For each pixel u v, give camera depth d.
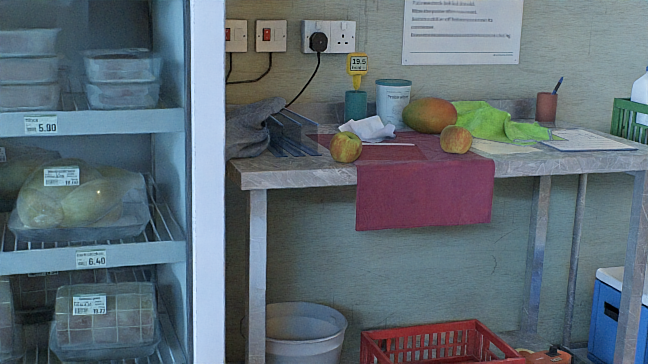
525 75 2.605
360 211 1.891
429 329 2.434
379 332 2.386
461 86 2.548
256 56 2.337
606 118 2.731
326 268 2.553
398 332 2.405
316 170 1.845
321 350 2.100
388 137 2.198
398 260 2.622
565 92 2.662
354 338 2.639
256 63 2.342
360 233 2.560
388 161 1.936
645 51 2.717
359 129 2.182
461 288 2.715
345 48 2.373
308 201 2.485
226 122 2.003
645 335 2.442
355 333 2.636
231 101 2.345
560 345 2.783
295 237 2.499
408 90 2.333
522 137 2.211
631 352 2.268
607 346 2.612
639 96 2.458
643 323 2.447
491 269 2.733
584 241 2.818
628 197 2.831
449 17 2.481
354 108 2.303
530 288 2.689
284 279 2.520
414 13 2.445
